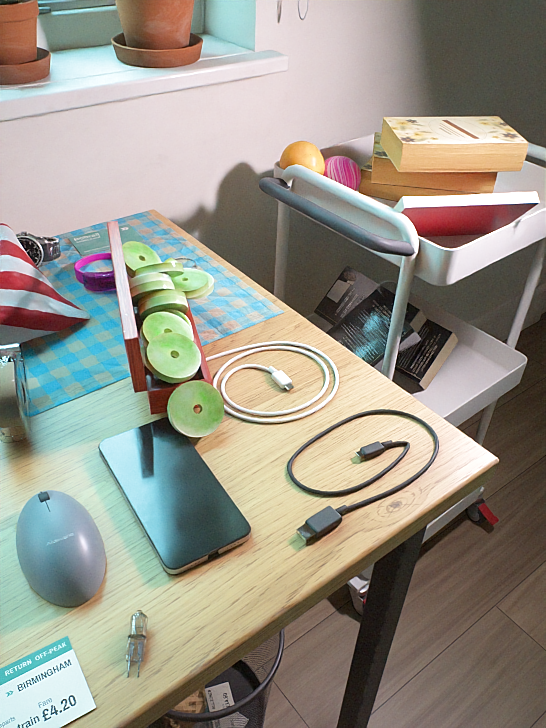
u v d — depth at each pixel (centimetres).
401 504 53.1
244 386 63.9
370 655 78.4
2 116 73.5
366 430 59.7
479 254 82.5
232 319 72.7
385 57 111.1
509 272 181.8
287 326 72.2
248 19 93.2
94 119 85.0
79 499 52.3
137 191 94.6
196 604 45.5
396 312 86.0
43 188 85.6
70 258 81.9
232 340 69.8
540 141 156.2
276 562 48.4
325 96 107.3
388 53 111.0
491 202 81.1
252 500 52.9
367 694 84.7
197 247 85.5
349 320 110.6
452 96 127.3
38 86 77.3
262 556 48.7
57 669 41.4
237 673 115.7
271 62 92.0
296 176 91.1
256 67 90.9
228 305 74.9
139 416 60.1
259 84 98.1
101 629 43.8
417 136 88.5
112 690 40.7
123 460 54.5
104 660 42.1
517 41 131.0
